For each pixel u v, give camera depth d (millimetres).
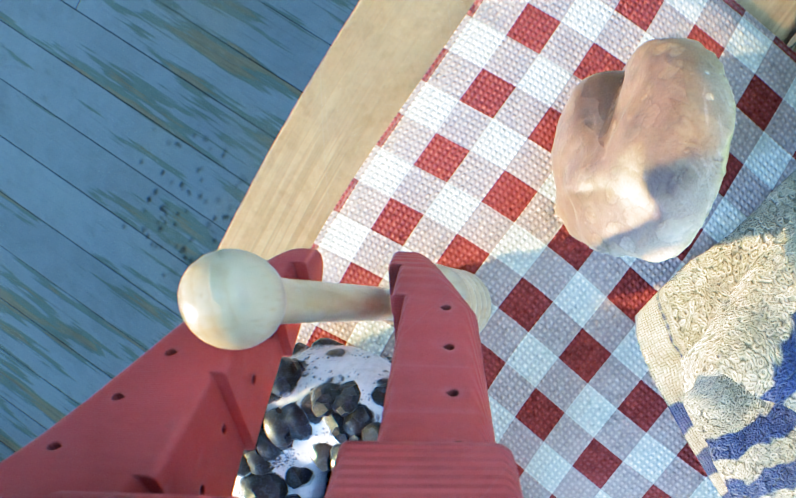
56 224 815
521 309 168
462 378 82
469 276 158
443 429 75
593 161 131
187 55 772
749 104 158
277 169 157
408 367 81
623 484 182
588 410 176
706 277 153
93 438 60
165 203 821
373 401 146
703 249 167
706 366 129
